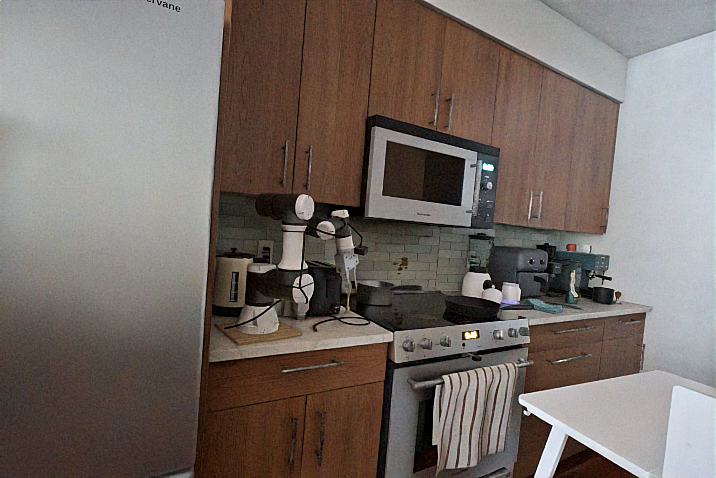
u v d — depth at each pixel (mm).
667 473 762
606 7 1939
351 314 1429
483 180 1744
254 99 1233
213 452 973
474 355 1374
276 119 1277
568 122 2178
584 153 2292
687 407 738
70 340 655
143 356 717
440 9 1592
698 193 2091
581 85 2217
